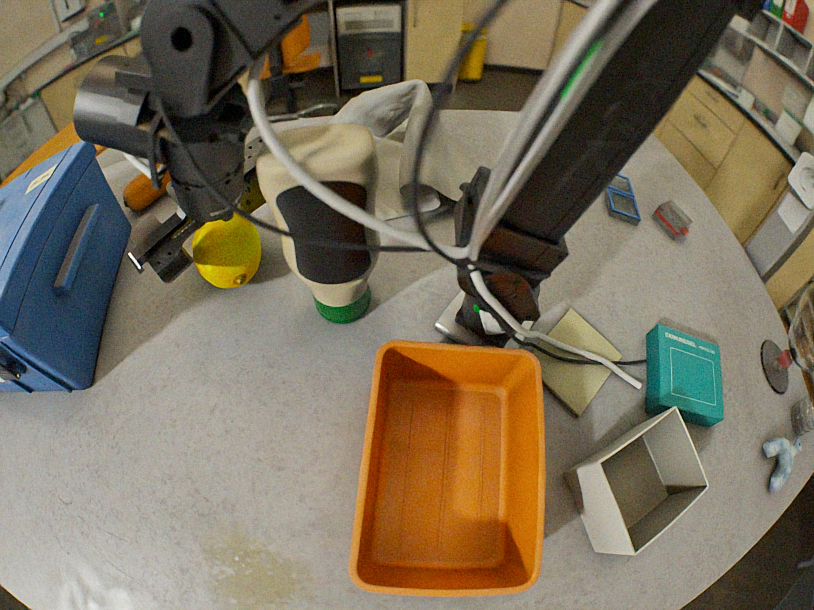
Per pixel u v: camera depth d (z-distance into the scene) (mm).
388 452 270
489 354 260
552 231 200
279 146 153
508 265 216
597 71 103
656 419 224
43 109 1600
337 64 2333
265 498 245
